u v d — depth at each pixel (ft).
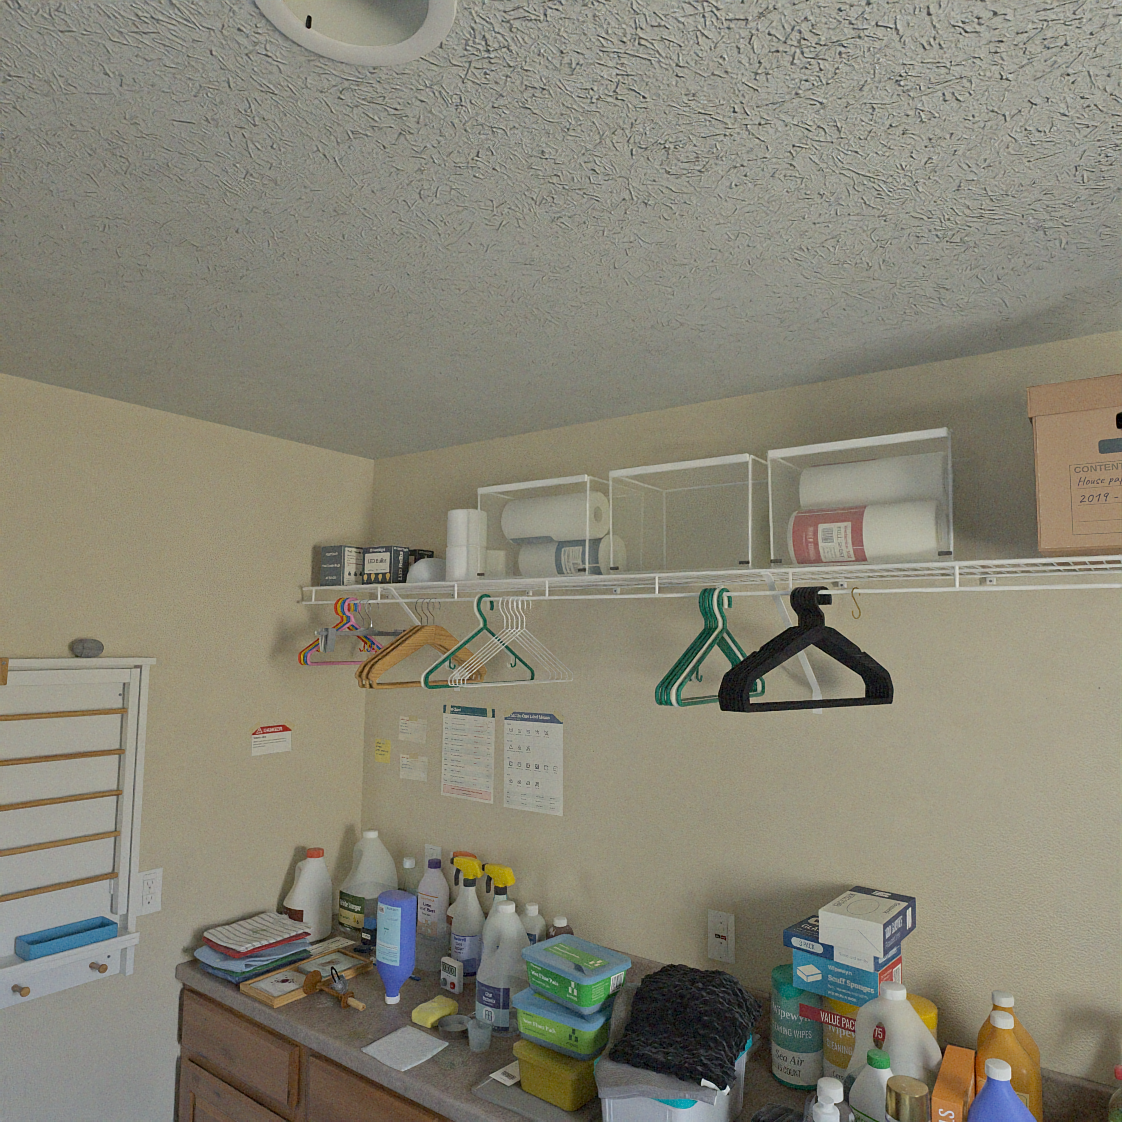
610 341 5.474
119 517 6.985
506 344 5.559
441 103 3.028
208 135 3.235
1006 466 5.434
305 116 3.112
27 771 6.281
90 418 6.824
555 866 7.344
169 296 4.815
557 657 7.532
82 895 6.558
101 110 3.077
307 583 8.524
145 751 7.073
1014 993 5.136
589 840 7.152
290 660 8.313
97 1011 6.637
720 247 4.127
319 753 8.546
